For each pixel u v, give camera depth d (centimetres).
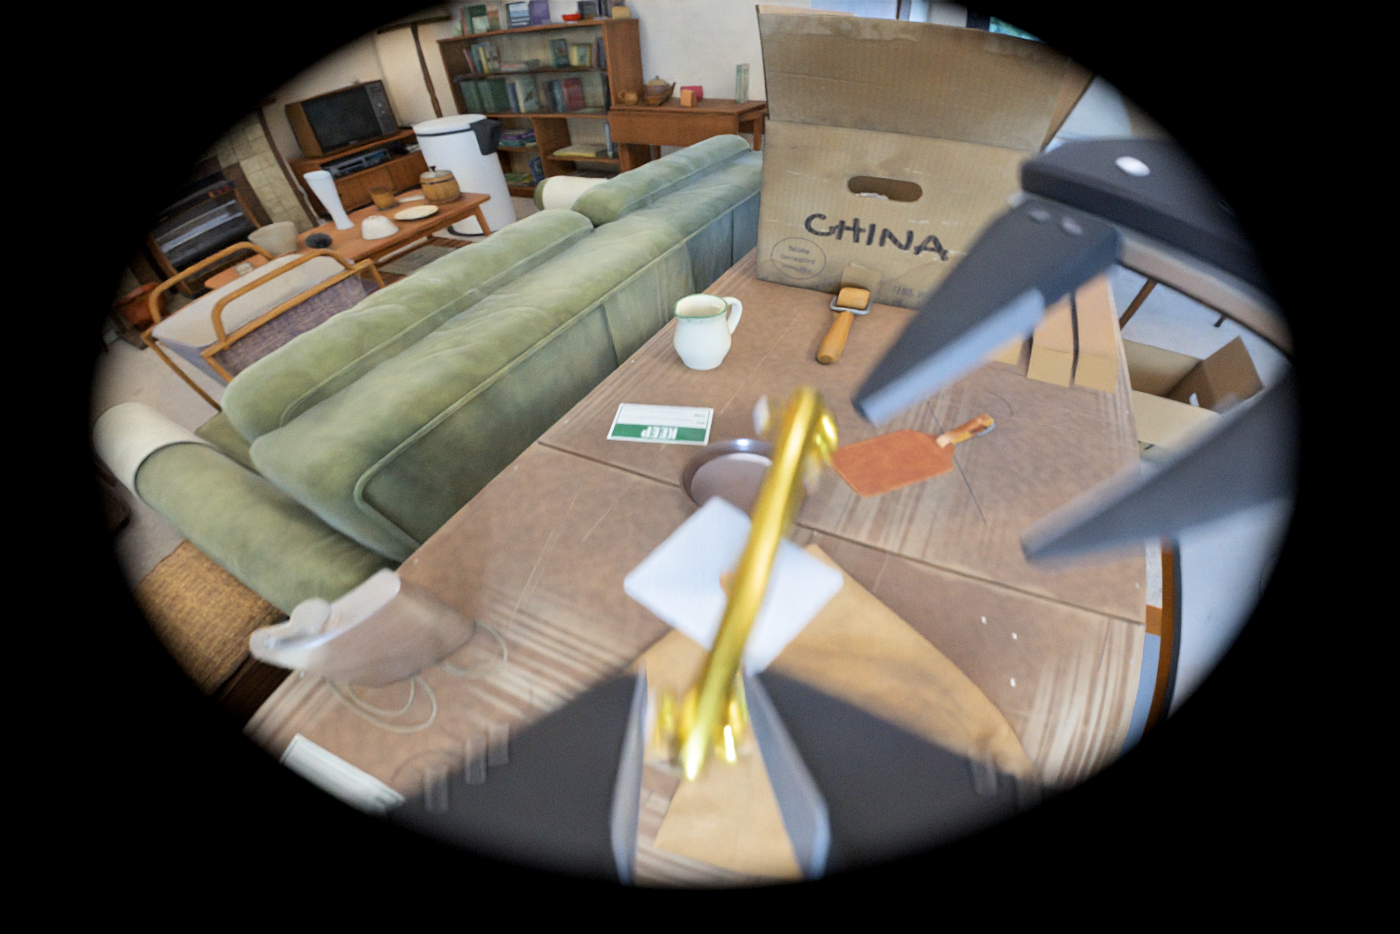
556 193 151.8
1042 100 40.9
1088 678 32.3
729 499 45.2
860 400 12.8
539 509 45.4
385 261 207.5
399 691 33.1
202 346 73.0
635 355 62.7
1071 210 11.8
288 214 256.9
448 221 189.4
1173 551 50.9
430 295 57.7
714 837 25.9
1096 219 11.3
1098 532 8.8
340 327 51.4
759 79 223.2
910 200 91.4
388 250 172.6
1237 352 116.1
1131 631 34.7
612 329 72.3
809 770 5.2
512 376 57.5
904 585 39.0
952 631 35.9
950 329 12.3
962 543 41.6
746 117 208.4
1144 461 134.7
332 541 56.9
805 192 61.7
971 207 54.6
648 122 218.7
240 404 44.4
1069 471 47.0
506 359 56.5
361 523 48.1
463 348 55.1
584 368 69.9
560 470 48.8
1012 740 28.6
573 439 51.9
